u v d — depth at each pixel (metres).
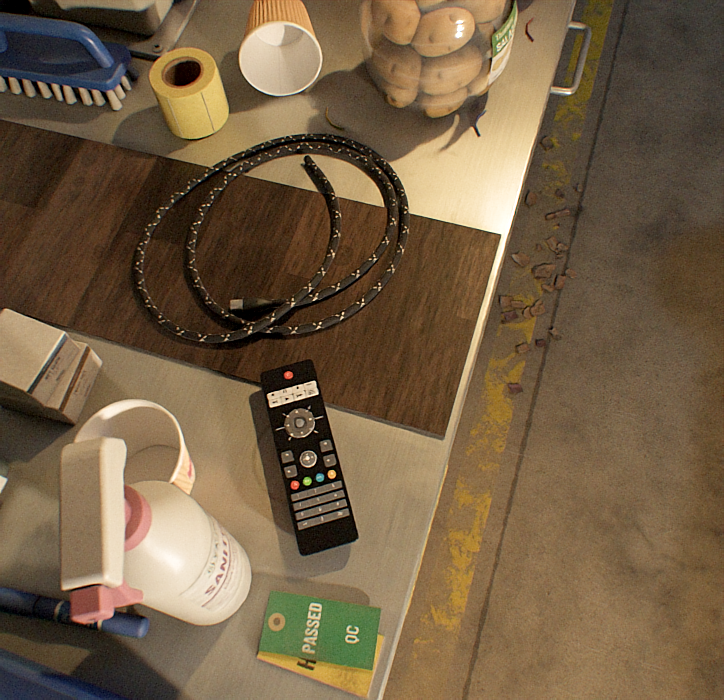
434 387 0.658
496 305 1.664
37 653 0.585
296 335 0.691
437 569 1.420
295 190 0.766
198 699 0.563
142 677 0.572
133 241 0.751
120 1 0.832
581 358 1.593
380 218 0.743
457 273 0.708
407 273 0.712
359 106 0.815
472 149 0.778
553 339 1.617
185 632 0.585
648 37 1.992
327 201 0.757
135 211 0.768
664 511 1.439
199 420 0.664
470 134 0.787
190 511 0.453
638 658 1.328
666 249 1.698
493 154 0.773
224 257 0.735
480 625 1.371
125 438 0.624
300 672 0.563
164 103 0.770
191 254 0.730
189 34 0.885
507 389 1.573
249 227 0.749
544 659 1.338
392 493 0.622
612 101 1.902
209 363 0.684
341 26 0.873
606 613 1.365
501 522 1.451
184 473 0.591
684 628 1.345
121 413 0.597
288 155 0.792
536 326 1.634
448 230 0.731
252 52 0.830
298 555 0.605
